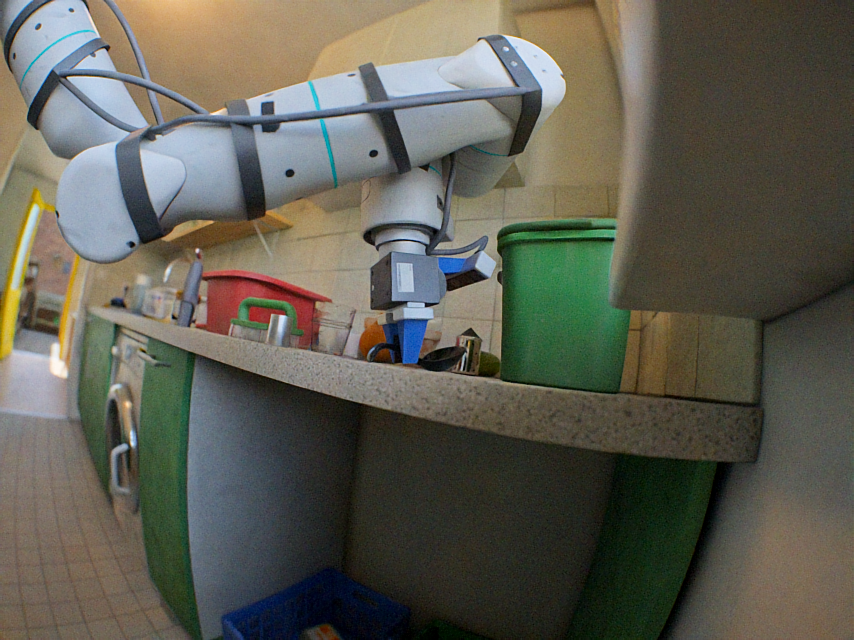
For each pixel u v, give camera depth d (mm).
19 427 985
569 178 840
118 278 1860
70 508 736
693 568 182
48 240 4286
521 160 852
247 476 640
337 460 919
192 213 217
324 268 1205
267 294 709
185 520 491
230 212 233
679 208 79
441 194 359
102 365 1016
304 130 212
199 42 1169
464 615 740
